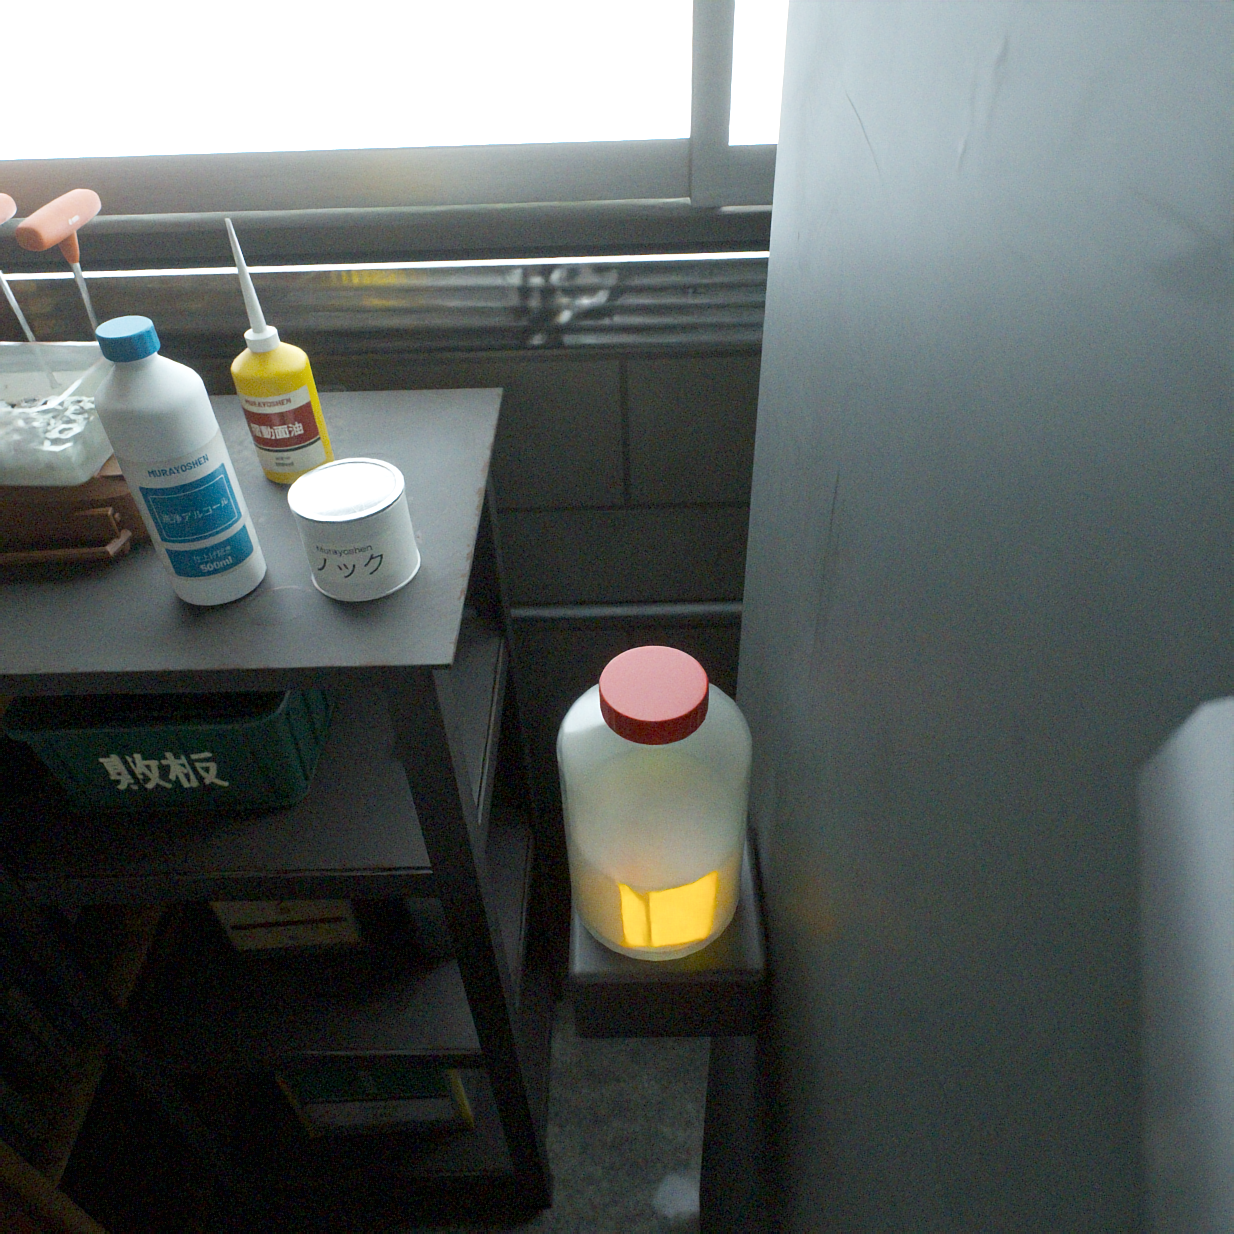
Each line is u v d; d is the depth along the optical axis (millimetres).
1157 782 106
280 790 934
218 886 904
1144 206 139
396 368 1041
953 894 232
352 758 996
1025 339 182
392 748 1005
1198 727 103
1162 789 104
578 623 1288
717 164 961
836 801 367
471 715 1037
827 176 357
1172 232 132
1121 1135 152
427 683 719
